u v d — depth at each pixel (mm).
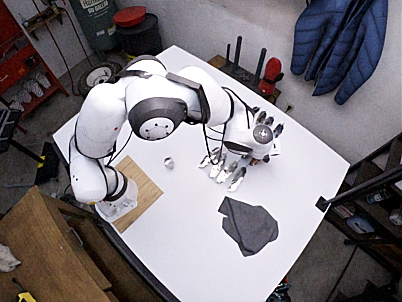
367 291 917
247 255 745
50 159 1781
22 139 2061
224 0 1298
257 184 890
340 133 1393
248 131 657
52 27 2019
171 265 736
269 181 895
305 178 896
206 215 832
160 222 818
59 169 1876
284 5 1032
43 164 1753
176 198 867
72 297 645
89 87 1762
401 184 846
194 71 421
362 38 746
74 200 1615
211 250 764
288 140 991
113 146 527
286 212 827
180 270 727
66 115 2206
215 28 1579
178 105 388
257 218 791
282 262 729
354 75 847
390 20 671
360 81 839
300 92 1442
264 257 743
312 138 996
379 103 993
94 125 391
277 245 763
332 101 1270
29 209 816
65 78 2529
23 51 1553
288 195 862
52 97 2365
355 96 1101
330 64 933
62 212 1044
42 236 759
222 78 1190
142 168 932
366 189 1011
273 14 1132
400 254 1099
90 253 1166
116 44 2387
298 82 1391
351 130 1292
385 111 990
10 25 1577
